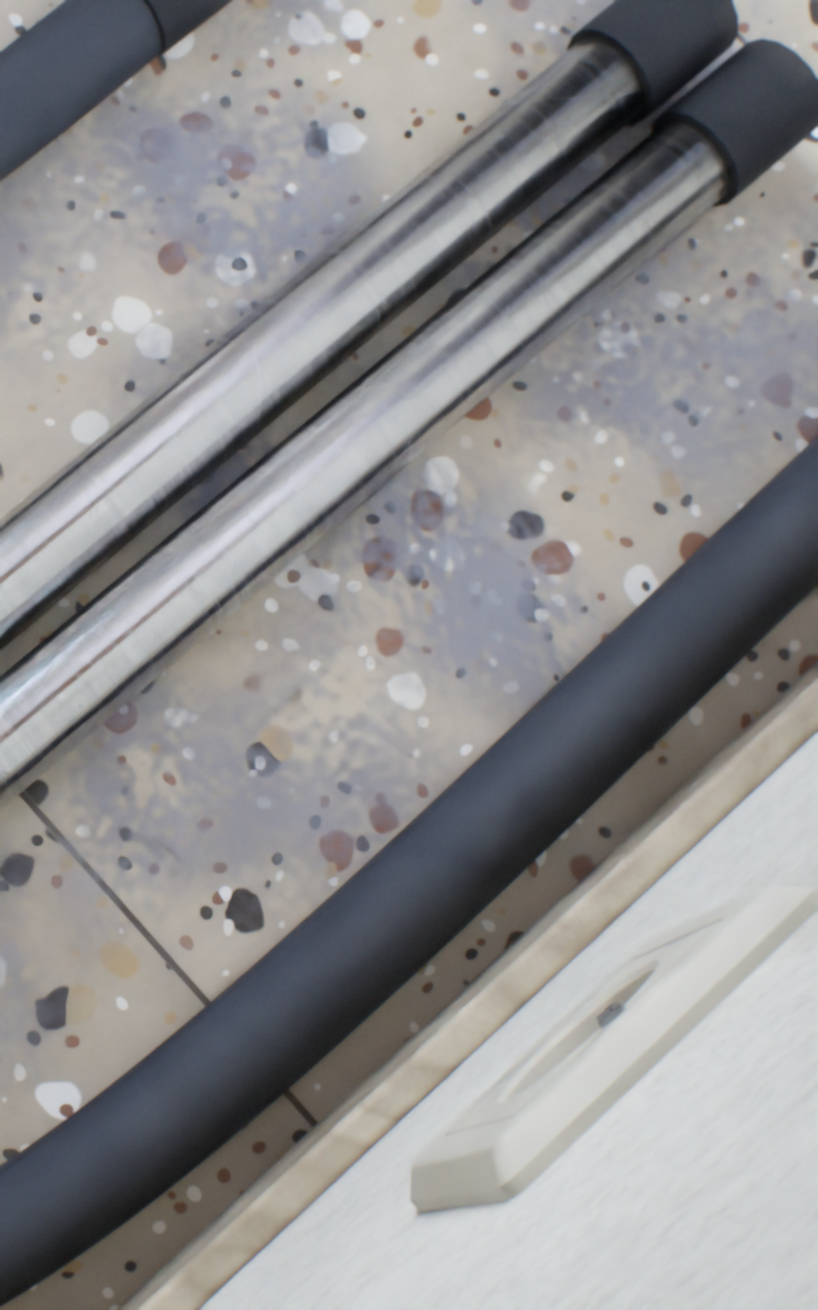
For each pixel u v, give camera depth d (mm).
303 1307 478
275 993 702
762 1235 244
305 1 836
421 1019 736
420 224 775
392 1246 453
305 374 767
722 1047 359
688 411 796
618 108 796
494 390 776
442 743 761
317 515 751
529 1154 390
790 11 841
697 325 805
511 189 784
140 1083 697
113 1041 731
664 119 801
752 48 801
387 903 710
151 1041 732
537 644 772
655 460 791
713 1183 283
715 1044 366
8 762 722
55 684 727
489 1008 668
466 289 779
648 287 809
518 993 669
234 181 815
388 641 770
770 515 750
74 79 788
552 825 724
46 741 726
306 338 763
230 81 826
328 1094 729
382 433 755
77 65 787
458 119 825
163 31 799
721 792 687
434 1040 665
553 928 675
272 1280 564
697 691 739
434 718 764
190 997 736
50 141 802
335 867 749
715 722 766
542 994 657
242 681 765
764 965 396
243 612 772
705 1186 285
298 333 763
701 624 736
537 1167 389
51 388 792
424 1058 663
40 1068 728
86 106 799
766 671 771
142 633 733
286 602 773
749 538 747
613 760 729
